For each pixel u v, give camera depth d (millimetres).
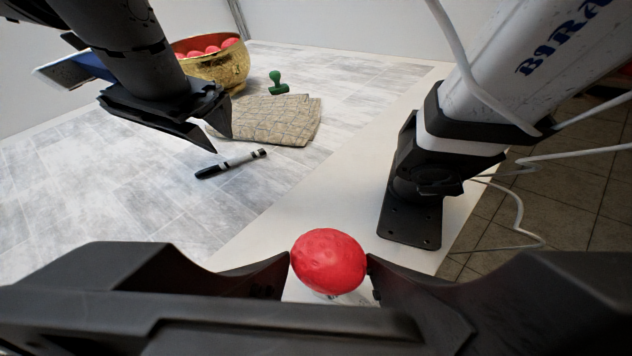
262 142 383
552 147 1071
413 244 229
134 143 447
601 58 82
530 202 897
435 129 132
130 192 350
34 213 347
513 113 102
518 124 106
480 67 100
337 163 334
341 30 593
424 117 149
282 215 284
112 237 295
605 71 87
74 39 192
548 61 88
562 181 941
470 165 156
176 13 635
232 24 772
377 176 307
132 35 135
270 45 754
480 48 100
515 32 83
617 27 73
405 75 489
